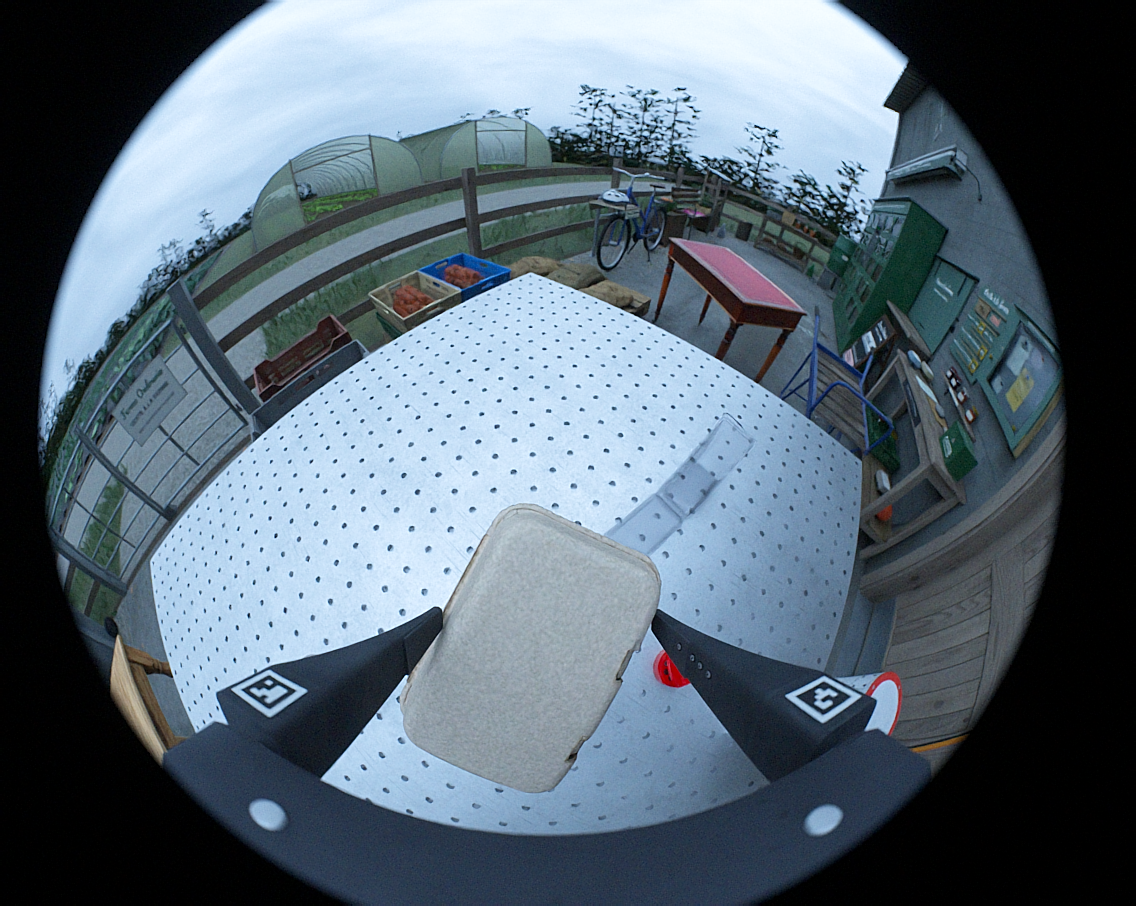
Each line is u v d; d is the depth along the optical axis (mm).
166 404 810
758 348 2239
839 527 466
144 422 672
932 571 546
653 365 743
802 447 598
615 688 96
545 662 99
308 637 325
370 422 604
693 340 2209
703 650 78
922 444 716
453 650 98
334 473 521
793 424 643
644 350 780
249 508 446
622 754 261
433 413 624
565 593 112
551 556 118
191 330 812
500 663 98
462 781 224
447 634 105
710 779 211
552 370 715
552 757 80
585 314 879
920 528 714
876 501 942
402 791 192
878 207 1620
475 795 210
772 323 1320
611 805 203
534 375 702
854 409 1183
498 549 119
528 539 120
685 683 310
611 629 107
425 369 710
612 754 262
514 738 83
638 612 110
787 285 3492
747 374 1998
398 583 409
